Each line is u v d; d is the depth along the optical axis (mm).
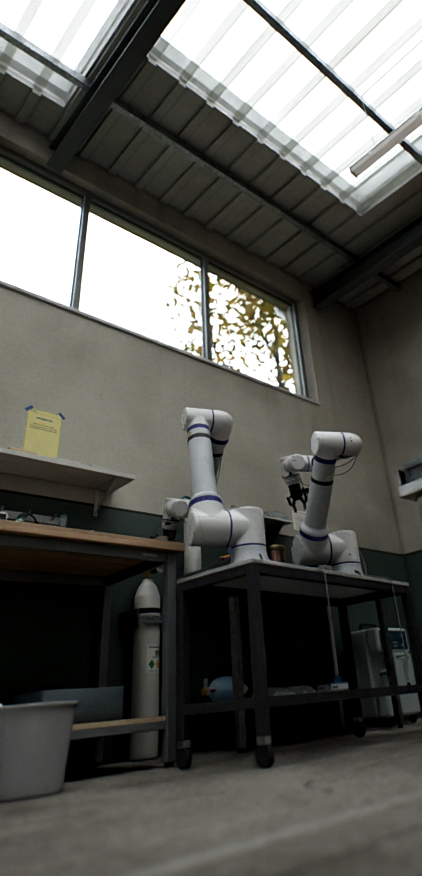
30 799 1679
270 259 5643
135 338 4031
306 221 5275
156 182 4748
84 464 3334
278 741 3223
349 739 2861
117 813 1280
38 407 3286
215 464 3063
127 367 3868
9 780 1691
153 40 3449
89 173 4437
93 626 2971
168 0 3261
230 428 2986
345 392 5652
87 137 4328
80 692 2275
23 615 2763
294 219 5118
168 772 2078
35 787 1698
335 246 5465
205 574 2382
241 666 2826
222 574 2319
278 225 5249
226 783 1616
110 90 3703
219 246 5229
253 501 4146
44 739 1755
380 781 1382
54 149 4267
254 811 1144
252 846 860
